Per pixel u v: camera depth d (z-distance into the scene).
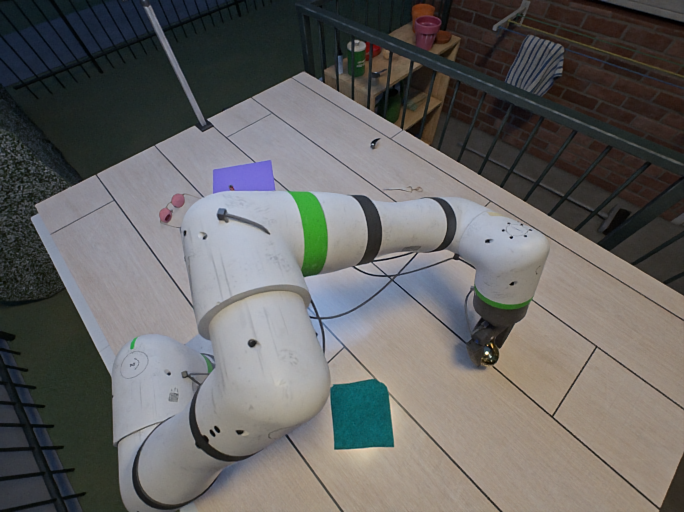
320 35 1.385
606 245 1.062
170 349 0.577
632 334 0.815
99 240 1.009
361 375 0.774
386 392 0.746
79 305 0.892
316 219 0.376
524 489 0.648
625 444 0.687
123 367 0.538
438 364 0.784
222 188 1.109
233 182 1.123
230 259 0.295
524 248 0.455
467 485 0.654
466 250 0.531
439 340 0.816
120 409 0.506
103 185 1.141
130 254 0.978
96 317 0.869
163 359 0.557
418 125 2.367
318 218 0.378
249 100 1.409
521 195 2.187
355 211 0.415
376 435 0.697
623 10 1.631
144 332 0.843
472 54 2.232
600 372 0.767
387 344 0.813
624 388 0.747
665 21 1.557
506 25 1.977
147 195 1.111
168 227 1.032
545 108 0.919
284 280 0.300
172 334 0.839
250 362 0.255
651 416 0.714
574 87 1.935
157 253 0.978
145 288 0.914
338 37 1.594
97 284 0.924
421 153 1.200
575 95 1.958
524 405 0.731
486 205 1.056
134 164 1.198
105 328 0.851
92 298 0.900
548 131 2.209
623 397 0.736
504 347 0.803
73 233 1.027
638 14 1.603
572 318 0.841
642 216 0.926
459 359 0.790
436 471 0.667
